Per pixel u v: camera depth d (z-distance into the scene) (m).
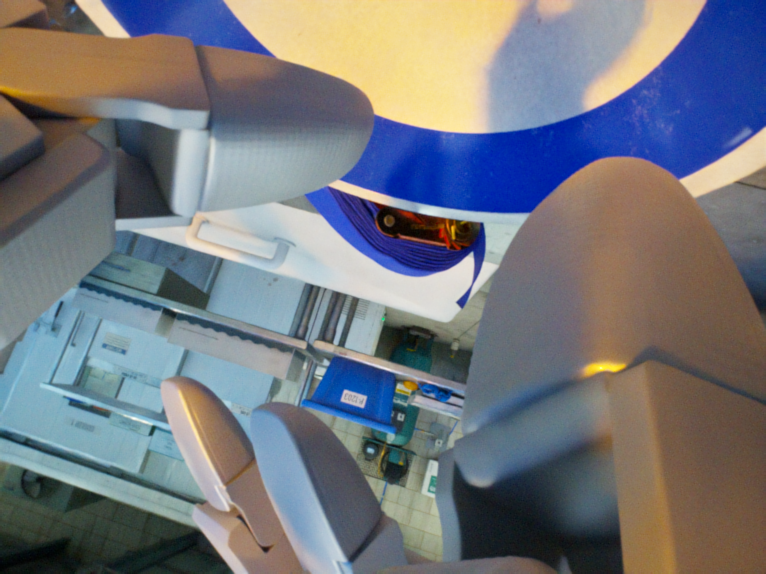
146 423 2.585
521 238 0.054
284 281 4.561
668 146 0.144
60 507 4.920
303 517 0.103
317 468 0.099
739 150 0.125
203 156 0.073
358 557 0.101
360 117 0.084
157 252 4.559
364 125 0.086
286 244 0.748
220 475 0.144
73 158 0.059
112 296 2.213
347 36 0.184
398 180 0.213
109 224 0.069
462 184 0.204
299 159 0.080
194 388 0.145
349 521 0.102
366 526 0.105
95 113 0.063
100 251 0.072
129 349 4.377
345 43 0.185
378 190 0.216
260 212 0.651
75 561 6.015
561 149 0.175
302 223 0.643
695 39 0.124
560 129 0.173
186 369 4.413
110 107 0.063
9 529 6.191
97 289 2.219
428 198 0.212
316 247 0.732
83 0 0.147
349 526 0.102
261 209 0.638
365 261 0.726
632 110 0.150
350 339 4.581
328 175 0.089
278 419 0.100
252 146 0.074
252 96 0.073
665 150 0.145
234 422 0.151
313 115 0.078
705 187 0.144
